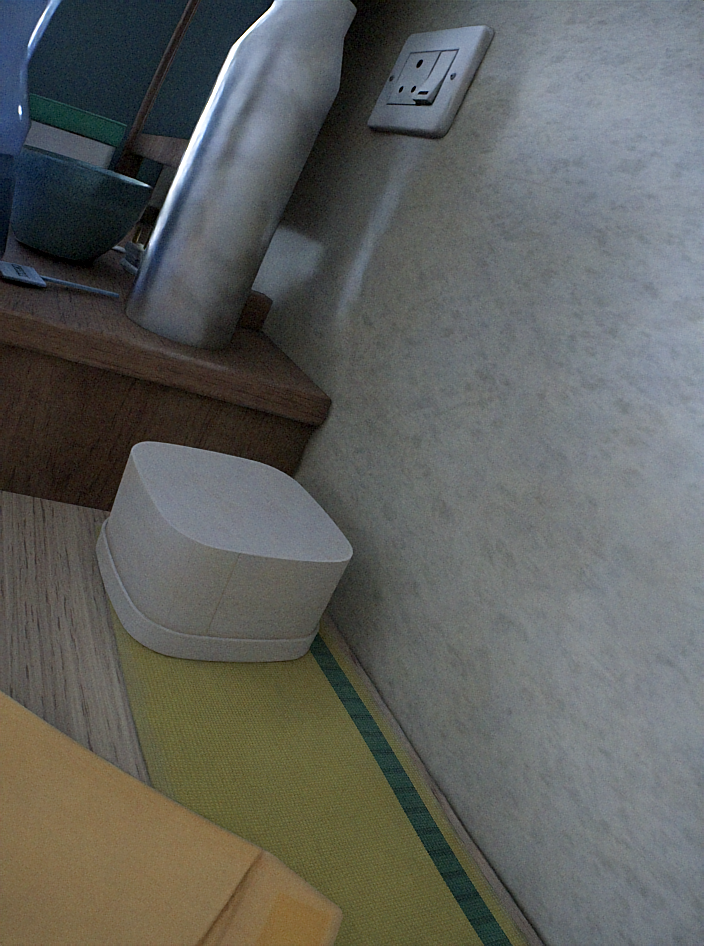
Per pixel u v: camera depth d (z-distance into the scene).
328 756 0.292
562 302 0.306
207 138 0.386
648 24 0.280
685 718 0.216
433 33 0.436
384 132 0.484
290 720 0.305
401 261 0.429
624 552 0.254
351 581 0.406
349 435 0.440
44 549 0.342
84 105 1.046
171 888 0.195
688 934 0.189
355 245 0.484
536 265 0.325
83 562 0.349
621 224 0.282
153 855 0.204
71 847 0.192
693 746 0.210
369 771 0.293
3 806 0.193
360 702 0.338
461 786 0.298
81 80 1.021
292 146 0.395
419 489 0.370
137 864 0.198
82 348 0.377
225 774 0.257
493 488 0.323
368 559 0.396
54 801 0.205
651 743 0.225
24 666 0.262
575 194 0.309
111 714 0.262
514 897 0.255
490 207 0.363
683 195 0.255
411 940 0.212
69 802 0.208
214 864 0.211
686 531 0.233
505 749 0.282
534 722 0.273
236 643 0.319
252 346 0.506
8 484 0.406
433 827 0.273
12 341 0.358
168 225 0.406
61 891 0.175
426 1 0.473
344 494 0.431
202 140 0.389
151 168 1.150
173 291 0.414
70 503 0.430
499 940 0.224
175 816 0.223
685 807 0.206
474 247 0.369
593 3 0.314
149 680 0.289
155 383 0.415
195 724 0.276
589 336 0.289
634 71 0.285
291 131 0.388
